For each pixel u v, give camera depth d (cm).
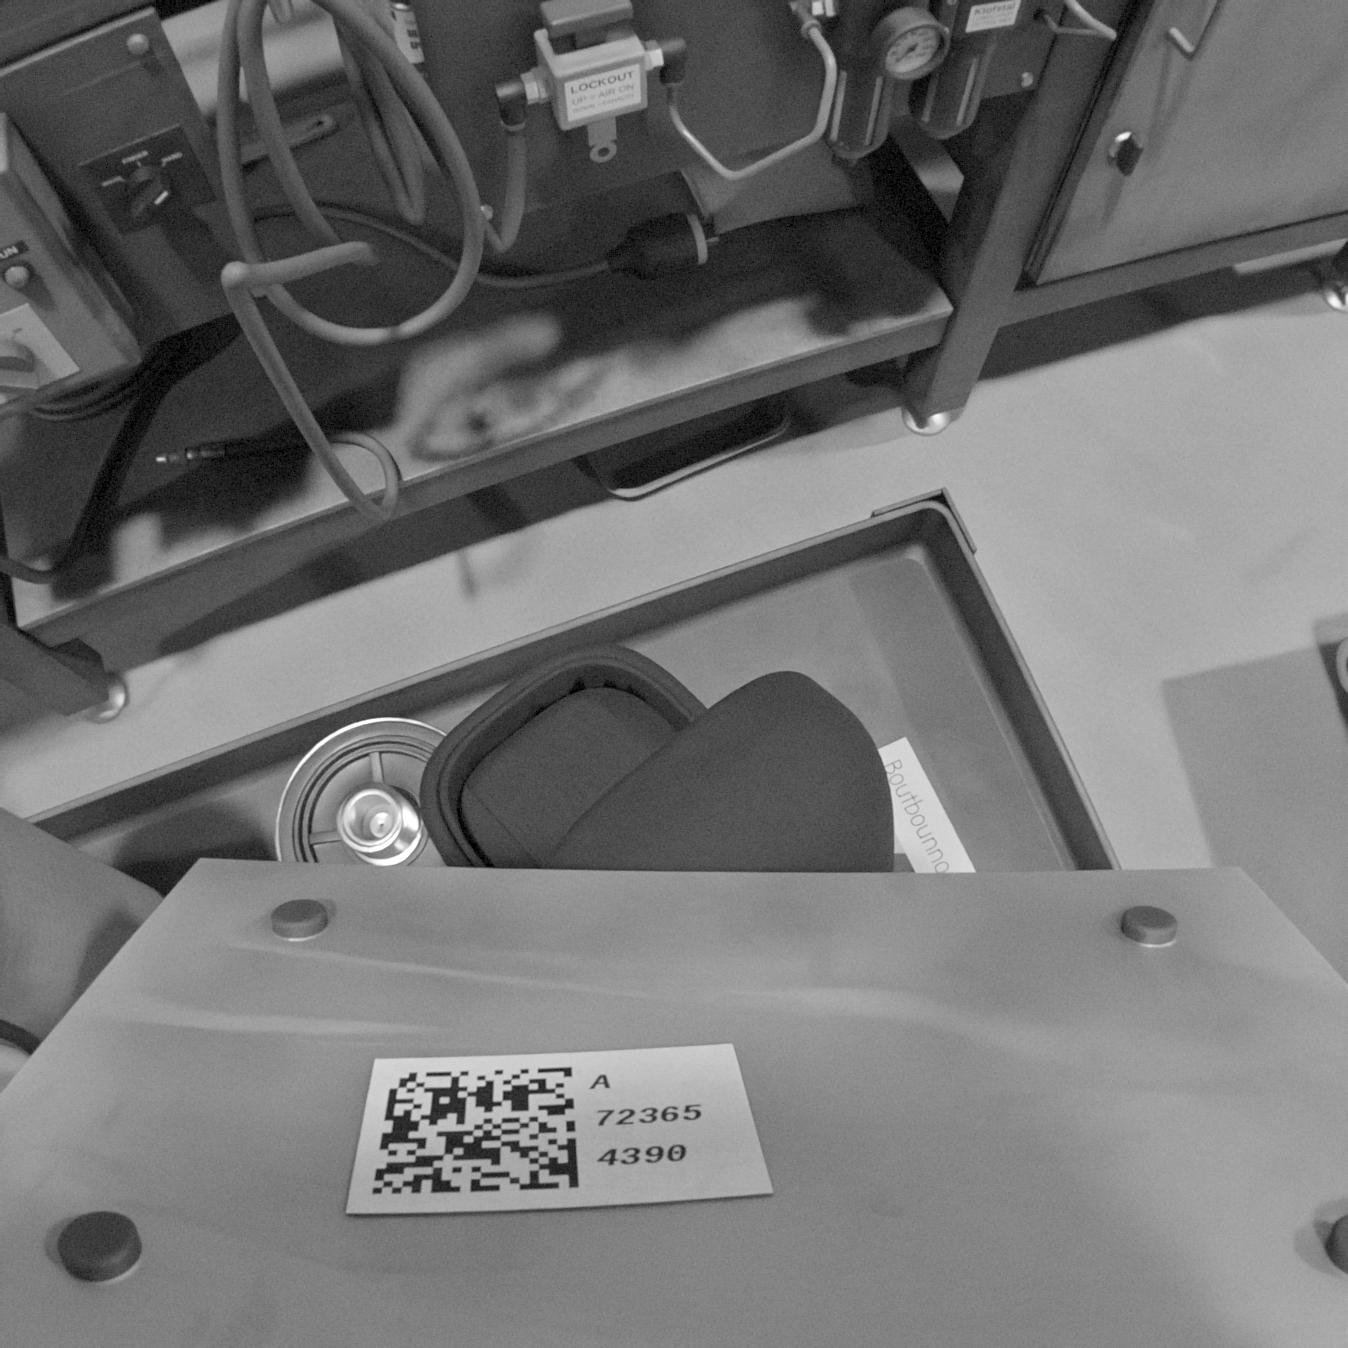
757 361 105.6
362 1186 7.9
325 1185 7.9
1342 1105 8.6
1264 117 88.0
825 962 11.2
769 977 10.9
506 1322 6.8
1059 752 47.9
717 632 53.7
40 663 103.7
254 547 102.8
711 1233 7.6
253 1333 6.5
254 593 126.4
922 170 146.0
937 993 10.6
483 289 108.1
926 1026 10.1
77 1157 7.9
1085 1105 8.9
